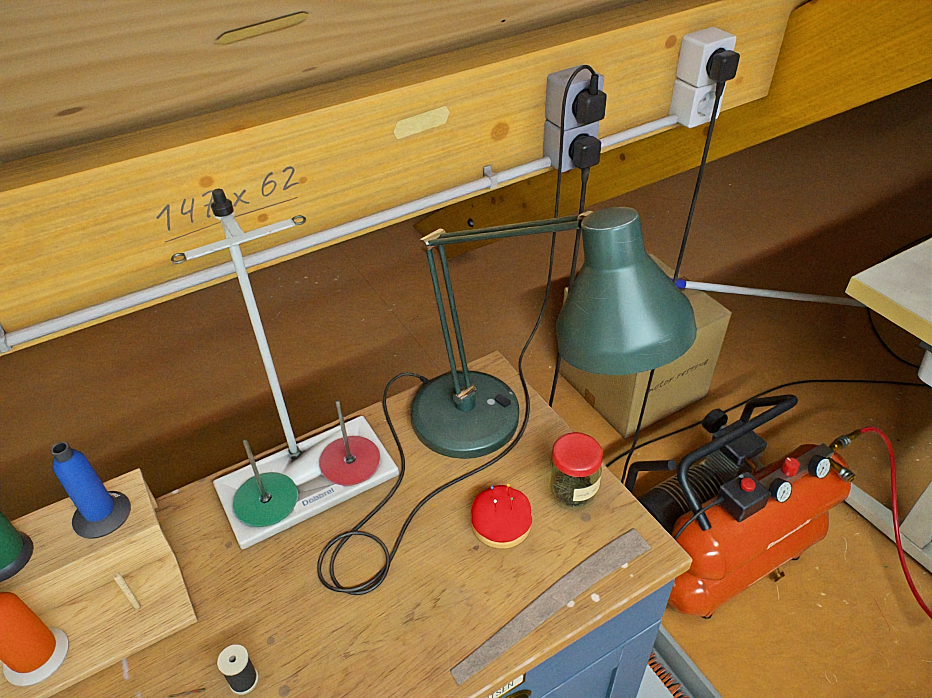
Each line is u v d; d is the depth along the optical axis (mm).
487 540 945
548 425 1098
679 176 3251
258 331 877
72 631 869
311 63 818
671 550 940
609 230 663
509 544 942
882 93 1117
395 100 919
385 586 913
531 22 993
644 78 1117
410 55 940
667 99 1170
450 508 994
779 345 2444
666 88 1154
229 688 828
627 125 1158
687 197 3124
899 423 2187
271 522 956
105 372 2430
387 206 1008
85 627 873
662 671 1657
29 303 831
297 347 2496
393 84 925
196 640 869
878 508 1906
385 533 968
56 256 815
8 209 762
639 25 1054
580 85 1000
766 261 2782
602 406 2207
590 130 1059
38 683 827
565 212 1990
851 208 3027
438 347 2479
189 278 895
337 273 2796
